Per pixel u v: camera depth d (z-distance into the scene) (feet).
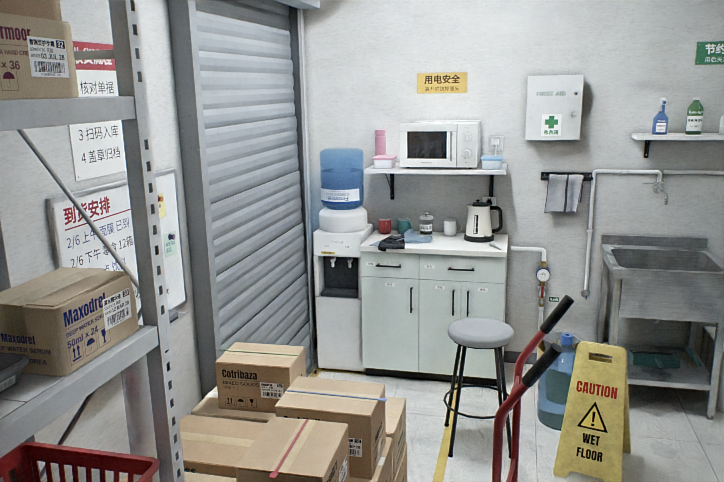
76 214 6.505
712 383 11.131
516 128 12.586
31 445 5.605
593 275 12.913
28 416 3.767
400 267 12.189
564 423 9.731
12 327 4.189
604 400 9.482
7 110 3.523
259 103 10.794
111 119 4.419
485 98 12.588
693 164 11.997
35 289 4.469
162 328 5.147
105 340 4.594
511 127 12.604
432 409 11.841
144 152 4.804
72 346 4.249
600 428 9.489
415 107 12.947
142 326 5.068
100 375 4.411
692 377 11.461
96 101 4.256
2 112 3.490
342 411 6.616
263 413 8.141
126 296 4.820
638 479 9.649
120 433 7.457
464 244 12.330
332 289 13.362
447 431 11.079
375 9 12.675
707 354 12.290
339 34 12.955
